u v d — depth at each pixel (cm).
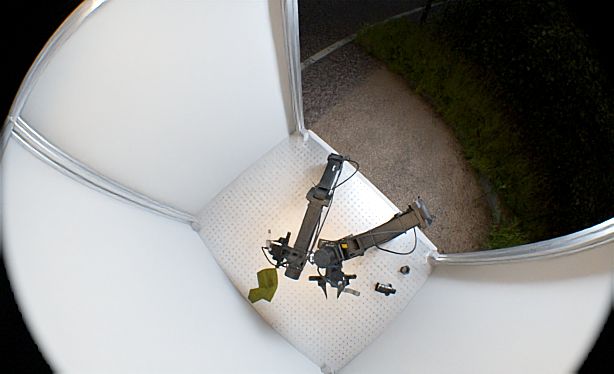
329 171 80.0
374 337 71.4
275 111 82.8
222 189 95.0
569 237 16.0
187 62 36.7
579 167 78.9
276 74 65.5
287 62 63.3
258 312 75.3
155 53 27.5
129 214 43.1
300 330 73.1
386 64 260.3
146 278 33.7
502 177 175.7
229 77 51.5
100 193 32.7
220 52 42.0
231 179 95.4
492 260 46.3
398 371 41.5
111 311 16.7
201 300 48.9
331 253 54.9
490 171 170.9
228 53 44.2
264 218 91.1
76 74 12.1
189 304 42.1
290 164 101.1
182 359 23.4
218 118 61.1
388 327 71.7
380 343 64.7
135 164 43.5
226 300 62.2
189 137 56.4
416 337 51.4
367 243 54.1
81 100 17.1
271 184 97.1
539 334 11.5
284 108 85.9
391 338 62.4
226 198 94.1
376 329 72.9
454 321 42.7
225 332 45.0
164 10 20.5
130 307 22.2
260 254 85.1
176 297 39.4
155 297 31.9
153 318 26.2
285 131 101.7
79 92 15.5
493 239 158.9
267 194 95.2
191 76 41.0
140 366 13.1
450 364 28.8
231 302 64.0
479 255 53.7
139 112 34.9
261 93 67.9
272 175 98.8
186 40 31.5
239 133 75.7
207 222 89.5
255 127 80.8
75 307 8.7
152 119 40.0
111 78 21.7
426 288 74.2
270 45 52.4
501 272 39.3
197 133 58.1
